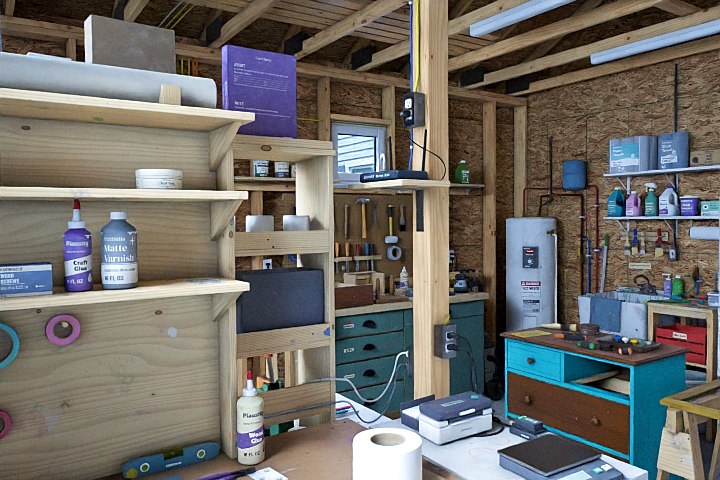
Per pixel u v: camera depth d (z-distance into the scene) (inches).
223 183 57.07
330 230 70.26
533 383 119.39
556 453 53.86
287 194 170.06
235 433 57.40
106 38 57.23
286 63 68.64
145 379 55.42
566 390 112.64
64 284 46.68
